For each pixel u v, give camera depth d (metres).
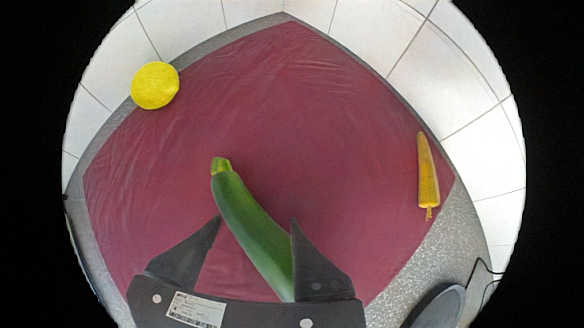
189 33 0.219
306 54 0.259
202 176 0.195
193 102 0.220
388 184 0.211
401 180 0.214
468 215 0.212
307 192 0.201
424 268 0.185
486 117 0.130
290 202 0.197
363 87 0.249
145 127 0.205
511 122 0.088
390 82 0.256
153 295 0.058
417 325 0.145
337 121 0.227
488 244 0.194
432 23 0.116
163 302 0.056
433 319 0.146
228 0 0.204
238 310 0.064
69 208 0.143
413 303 0.170
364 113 0.235
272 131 0.216
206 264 0.170
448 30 0.104
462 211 0.212
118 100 0.202
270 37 0.268
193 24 0.207
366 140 0.224
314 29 0.287
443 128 0.217
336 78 0.249
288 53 0.257
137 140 0.199
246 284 0.169
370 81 0.255
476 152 0.174
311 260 0.107
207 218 0.184
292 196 0.198
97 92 0.144
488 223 0.187
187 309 0.057
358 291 0.174
